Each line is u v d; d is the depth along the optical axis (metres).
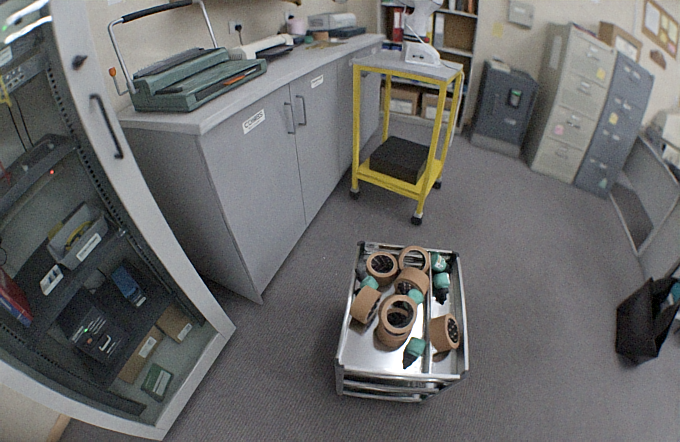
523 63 1.845
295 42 1.362
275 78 0.810
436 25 1.796
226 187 0.775
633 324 0.707
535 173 1.913
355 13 2.266
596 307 0.986
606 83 1.105
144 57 0.833
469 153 2.124
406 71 1.029
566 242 1.353
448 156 2.086
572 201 1.638
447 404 0.840
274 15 1.452
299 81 0.962
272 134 0.915
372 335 0.730
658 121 0.914
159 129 0.659
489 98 1.884
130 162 0.487
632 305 0.779
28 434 0.385
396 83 2.607
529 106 1.727
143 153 0.804
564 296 1.088
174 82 0.711
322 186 1.475
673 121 0.733
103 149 0.415
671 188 0.784
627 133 1.188
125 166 0.478
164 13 0.812
